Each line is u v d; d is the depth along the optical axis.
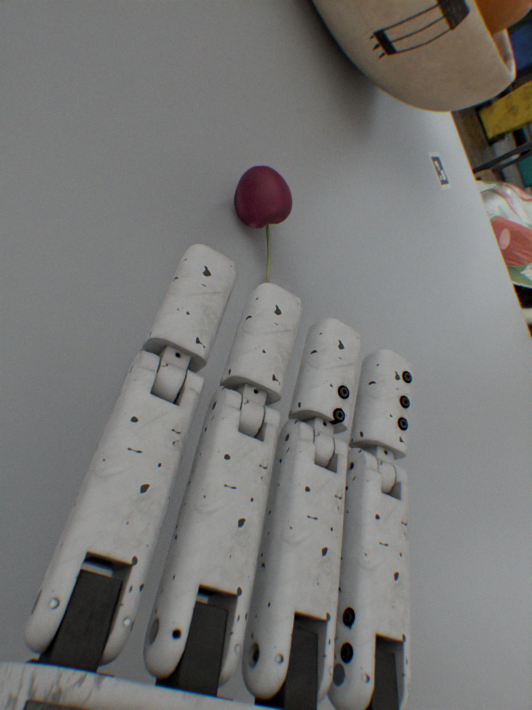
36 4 0.157
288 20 0.303
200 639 0.076
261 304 0.113
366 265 0.298
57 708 0.053
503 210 0.834
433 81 0.301
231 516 0.087
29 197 0.138
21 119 0.143
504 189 0.946
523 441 0.473
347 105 0.342
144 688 0.061
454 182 0.521
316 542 0.094
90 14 0.174
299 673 0.081
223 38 0.239
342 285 0.268
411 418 0.293
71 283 0.142
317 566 0.092
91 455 0.134
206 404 0.171
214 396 0.107
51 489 0.123
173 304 0.101
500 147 6.067
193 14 0.224
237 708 0.065
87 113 0.162
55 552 0.076
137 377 0.091
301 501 0.097
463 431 0.354
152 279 0.166
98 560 0.081
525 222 0.873
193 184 0.194
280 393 0.107
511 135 7.221
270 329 0.111
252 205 0.197
